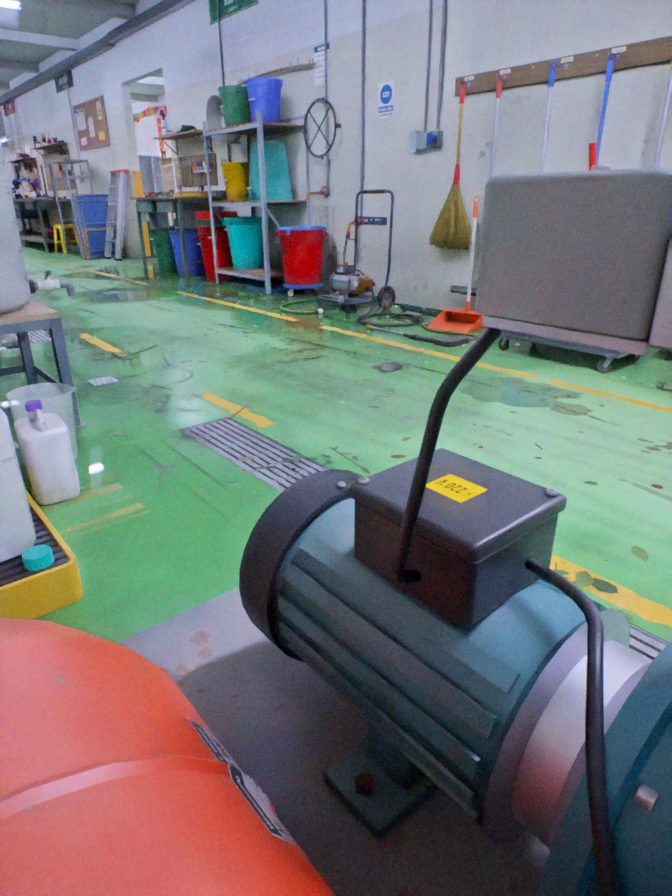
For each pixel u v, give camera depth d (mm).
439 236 4254
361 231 5018
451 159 4143
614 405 2468
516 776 311
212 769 264
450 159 4149
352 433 2212
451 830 405
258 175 5224
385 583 391
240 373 2987
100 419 2386
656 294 224
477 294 284
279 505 467
